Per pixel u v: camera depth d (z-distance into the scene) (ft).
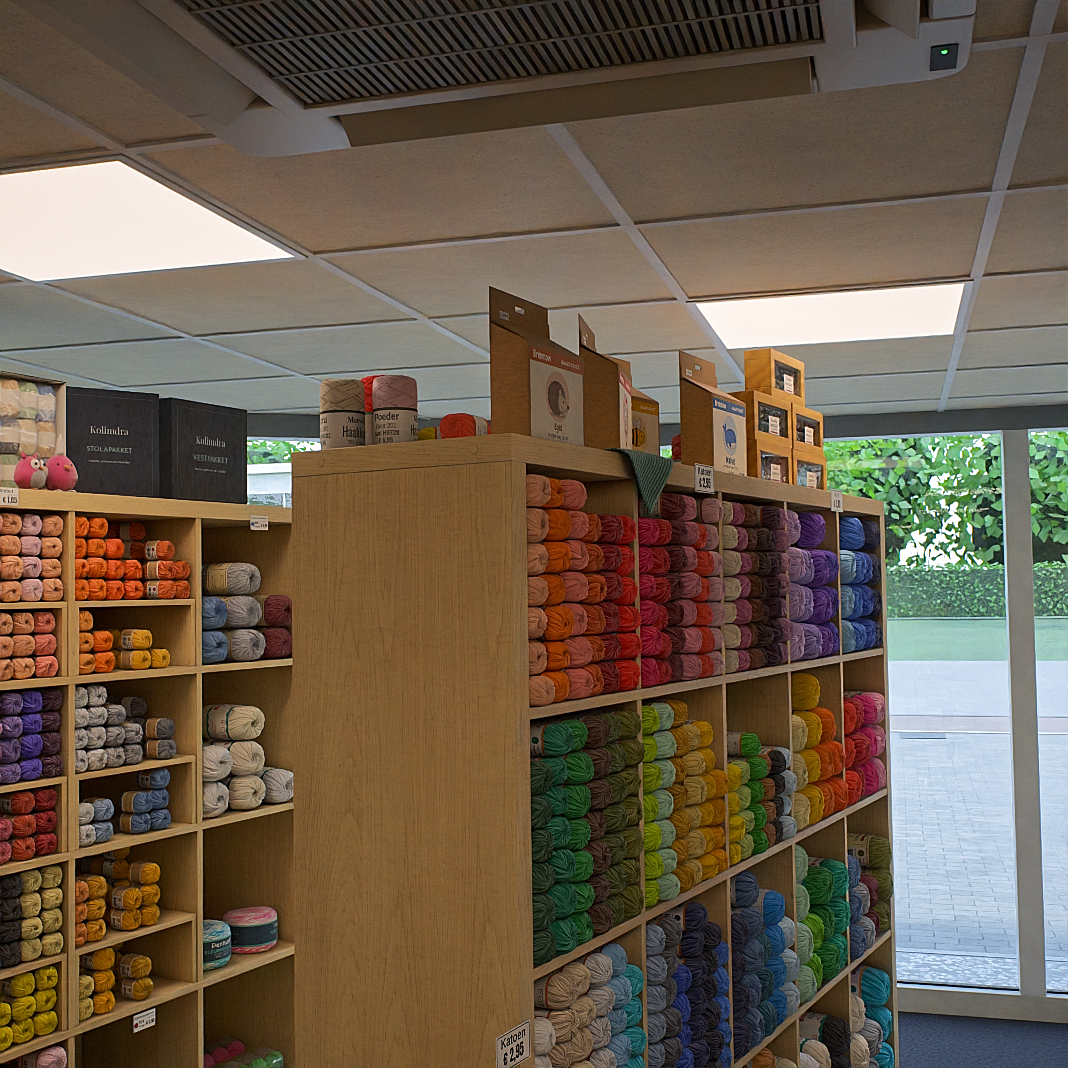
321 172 6.541
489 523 5.713
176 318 9.947
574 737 6.046
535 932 5.739
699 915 7.140
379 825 5.977
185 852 9.479
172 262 8.154
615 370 7.463
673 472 7.139
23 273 8.374
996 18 4.874
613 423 7.453
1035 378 13.531
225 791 9.686
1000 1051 14.387
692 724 7.385
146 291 9.047
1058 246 8.209
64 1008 8.380
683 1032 6.988
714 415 8.638
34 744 8.276
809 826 8.940
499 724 5.655
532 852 5.711
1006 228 7.772
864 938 9.706
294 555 6.291
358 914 6.024
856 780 9.691
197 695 9.472
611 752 6.352
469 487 5.774
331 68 4.866
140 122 5.811
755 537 8.133
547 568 5.930
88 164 6.268
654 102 5.122
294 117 5.318
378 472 6.041
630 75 4.936
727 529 7.758
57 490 8.572
